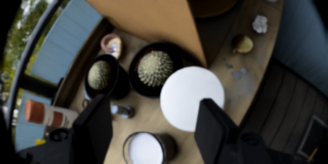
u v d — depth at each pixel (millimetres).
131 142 268
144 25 301
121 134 372
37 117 281
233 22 356
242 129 1015
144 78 277
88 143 56
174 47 297
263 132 947
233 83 318
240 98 304
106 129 81
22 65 282
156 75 265
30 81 331
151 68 268
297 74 874
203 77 144
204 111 85
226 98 315
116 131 379
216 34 358
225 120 65
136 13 258
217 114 72
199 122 93
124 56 437
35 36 289
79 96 463
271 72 1041
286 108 922
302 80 871
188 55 327
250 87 302
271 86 1015
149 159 248
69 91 447
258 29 310
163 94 152
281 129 895
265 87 1032
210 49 353
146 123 359
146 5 207
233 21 353
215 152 64
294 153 783
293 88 934
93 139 59
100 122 71
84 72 471
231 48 340
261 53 311
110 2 265
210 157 69
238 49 323
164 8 189
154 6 198
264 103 1005
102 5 308
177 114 142
